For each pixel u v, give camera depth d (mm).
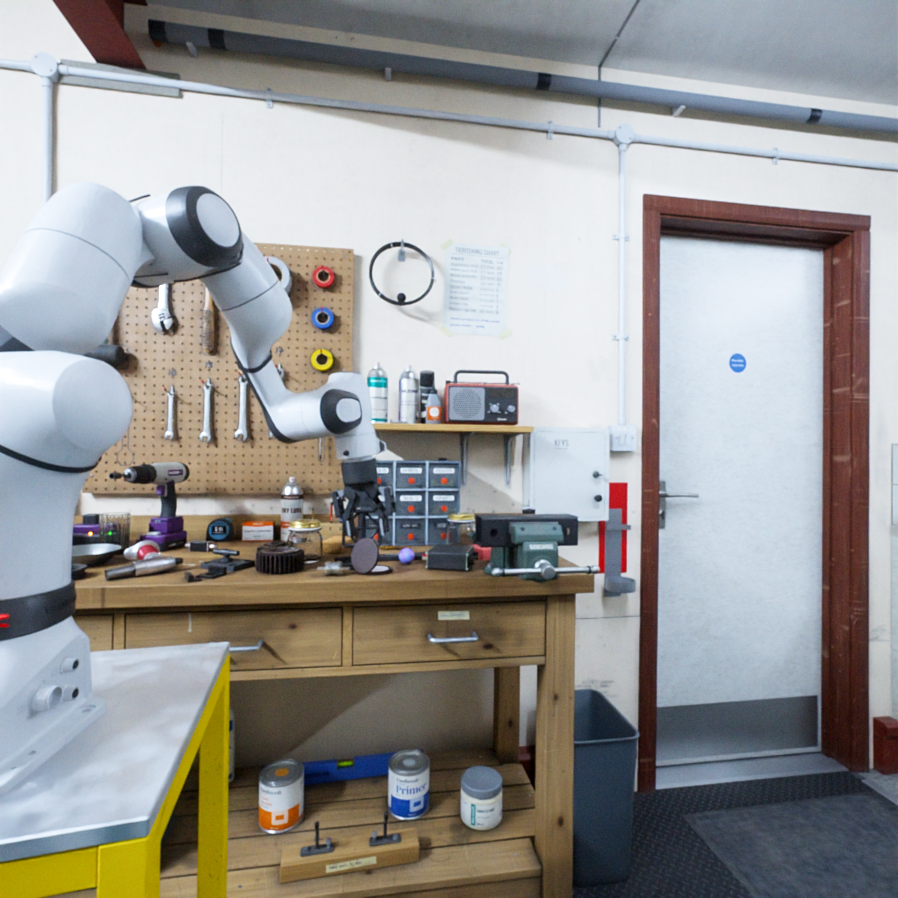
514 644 1114
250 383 964
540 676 1158
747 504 1930
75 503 550
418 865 1128
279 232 1570
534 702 1685
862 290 1874
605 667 1724
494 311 1672
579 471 1630
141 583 983
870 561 1891
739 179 1817
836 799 1700
